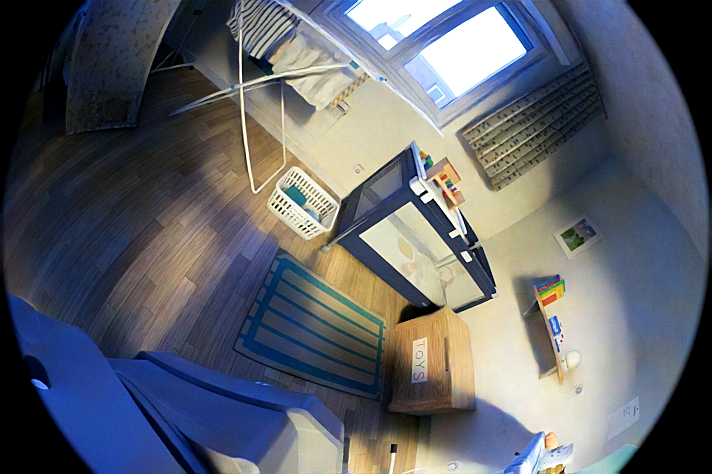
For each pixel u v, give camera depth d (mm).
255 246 1050
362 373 1107
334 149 1632
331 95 865
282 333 916
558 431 458
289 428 54
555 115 952
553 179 1381
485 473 564
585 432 301
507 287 1439
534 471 135
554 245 1272
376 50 1157
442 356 1102
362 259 1384
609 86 538
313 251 1343
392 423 1024
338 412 864
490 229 1836
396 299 1747
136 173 660
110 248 475
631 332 414
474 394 1045
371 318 1410
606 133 909
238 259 943
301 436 56
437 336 1229
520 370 951
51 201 226
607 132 887
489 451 681
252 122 1488
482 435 804
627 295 554
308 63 777
